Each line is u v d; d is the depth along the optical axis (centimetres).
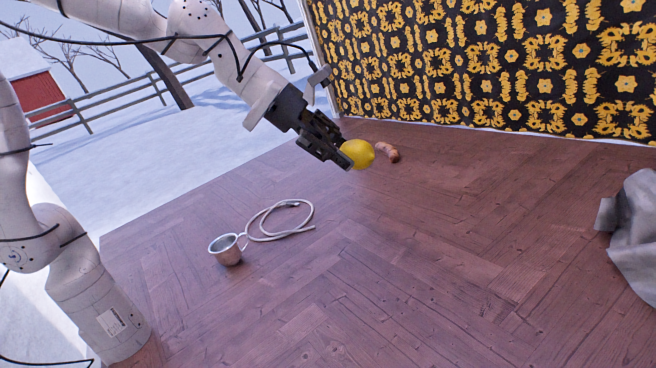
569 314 48.5
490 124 107.9
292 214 98.5
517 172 82.9
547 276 55.0
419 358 49.5
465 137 108.3
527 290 53.9
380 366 50.3
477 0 92.4
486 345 48.2
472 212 74.8
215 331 66.7
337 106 170.2
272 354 57.9
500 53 93.5
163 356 65.1
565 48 80.2
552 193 72.3
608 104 80.0
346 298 63.9
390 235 76.4
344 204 94.5
